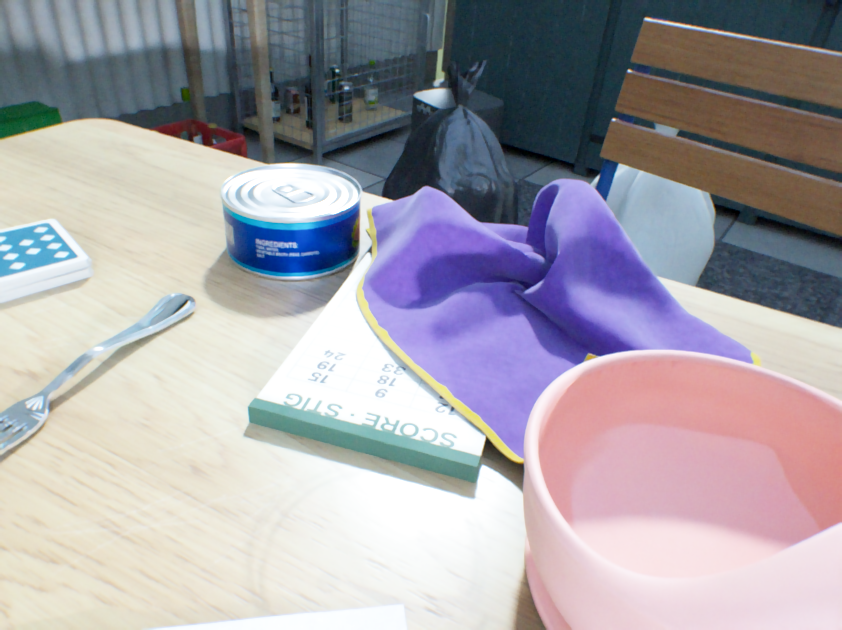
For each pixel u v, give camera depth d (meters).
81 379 0.282
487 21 2.575
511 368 0.296
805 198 0.732
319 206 0.366
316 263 0.364
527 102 2.621
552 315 0.330
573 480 0.229
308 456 0.253
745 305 0.379
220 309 0.336
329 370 0.287
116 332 0.312
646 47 0.816
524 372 0.296
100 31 2.135
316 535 0.222
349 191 0.387
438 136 1.541
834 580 0.134
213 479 0.240
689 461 0.243
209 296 0.345
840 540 0.137
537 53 2.507
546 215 0.395
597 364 0.228
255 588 0.204
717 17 2.093
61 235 0.367
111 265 0.365
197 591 0.202
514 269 0.346
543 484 0.176
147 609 0.196
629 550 0.213
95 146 0.522
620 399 0.243
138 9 2.216
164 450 0.250
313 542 0.220
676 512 0.228
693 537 0.220
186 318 0.327
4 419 0.254
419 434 0.256
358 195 0.382
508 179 1.603
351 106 2.739
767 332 0.356
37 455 0.244
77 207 0.425
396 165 1.677
